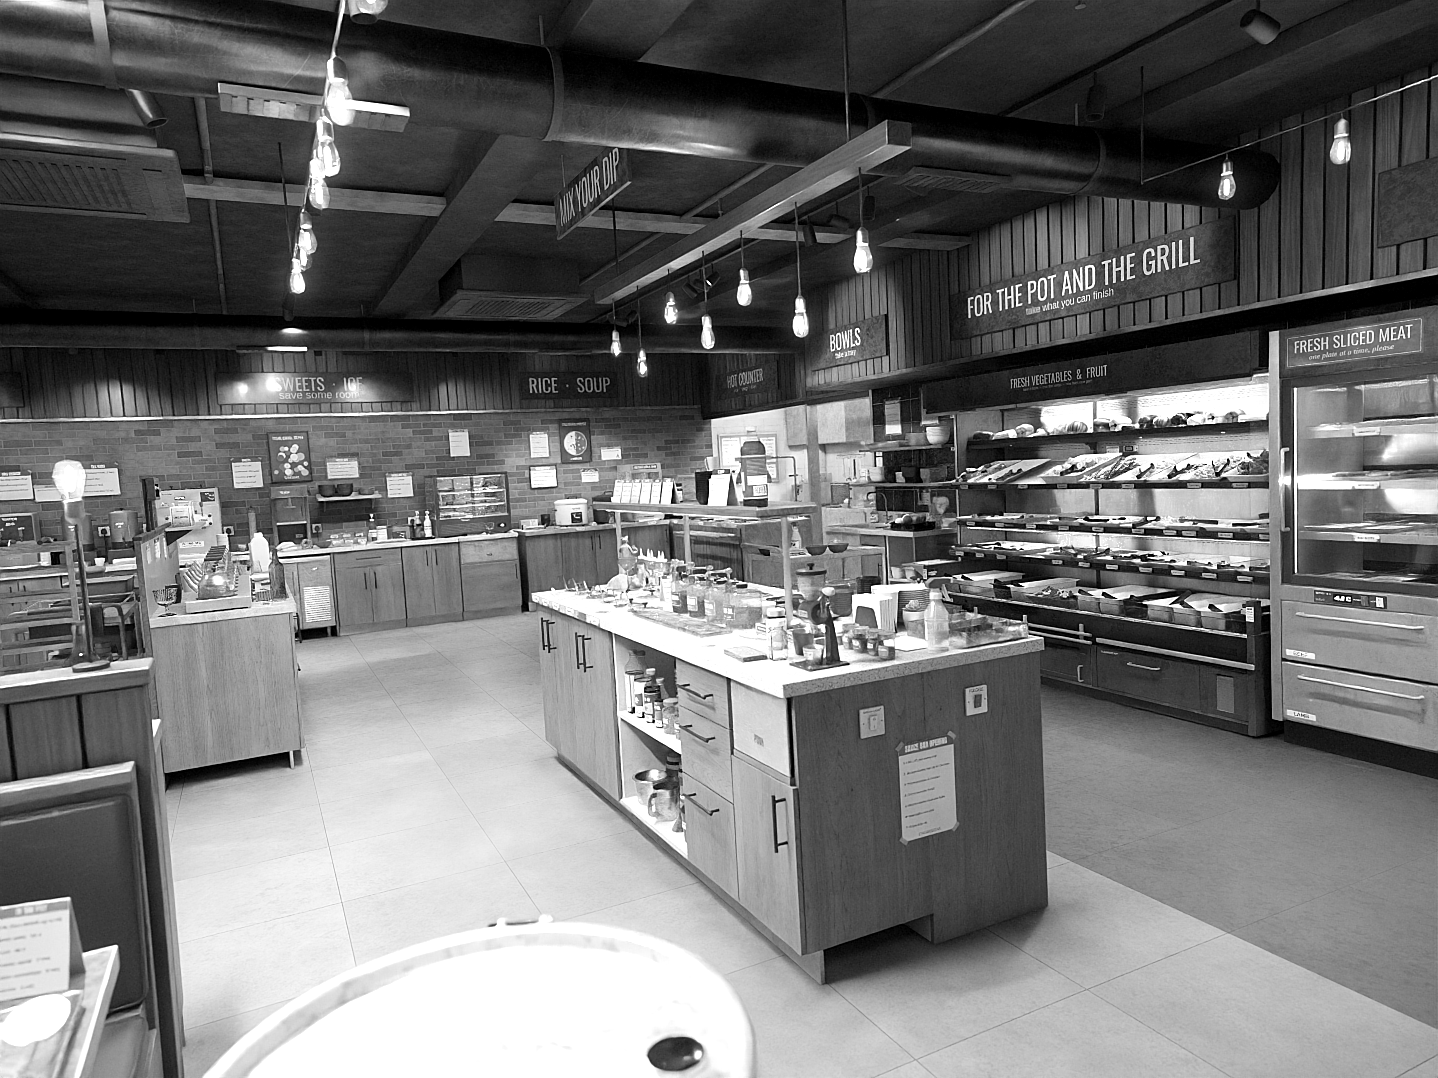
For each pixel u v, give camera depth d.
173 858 3.974
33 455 8.884
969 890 2.970
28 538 8.630
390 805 4.441
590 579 10.676
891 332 7.252
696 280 6.892
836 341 7.883
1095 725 5.073
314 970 2.986
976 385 6.283
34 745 2.005
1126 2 3.209
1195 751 4.578
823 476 12.463
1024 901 3.078
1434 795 3.912
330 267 6.380
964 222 6.097
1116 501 6.227
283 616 5.054
